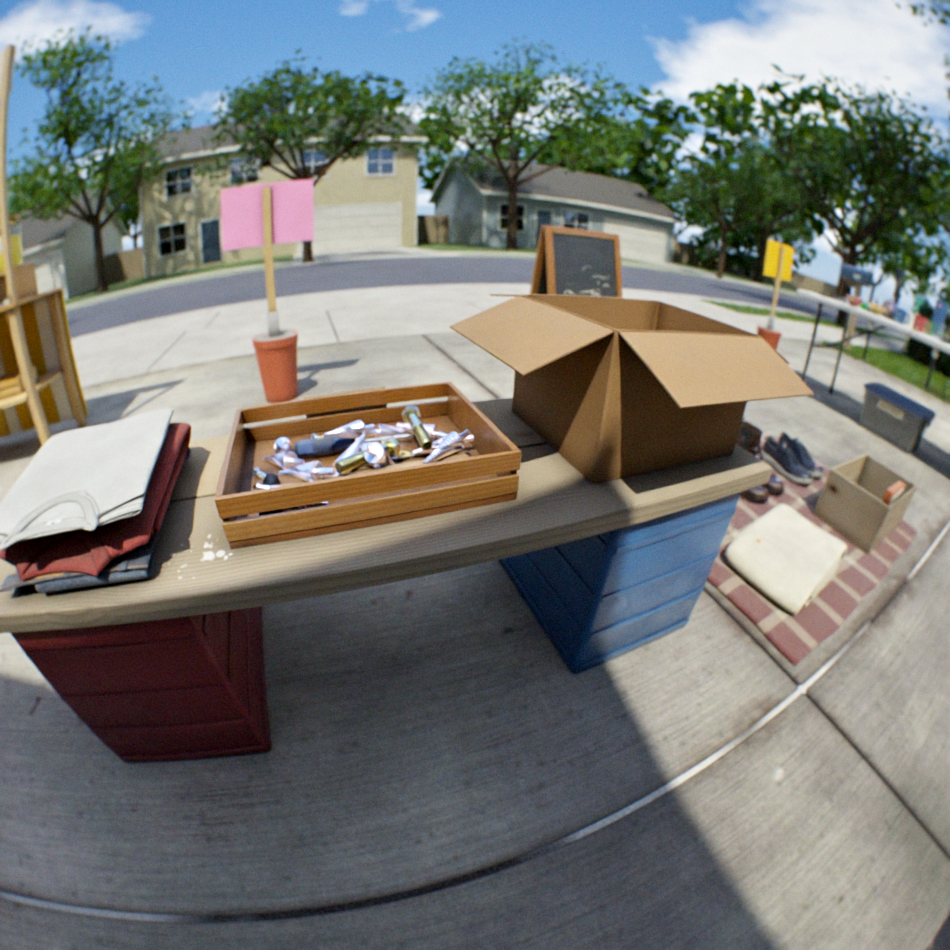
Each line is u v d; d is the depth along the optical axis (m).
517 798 0.625
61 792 0.457
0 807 0.361
